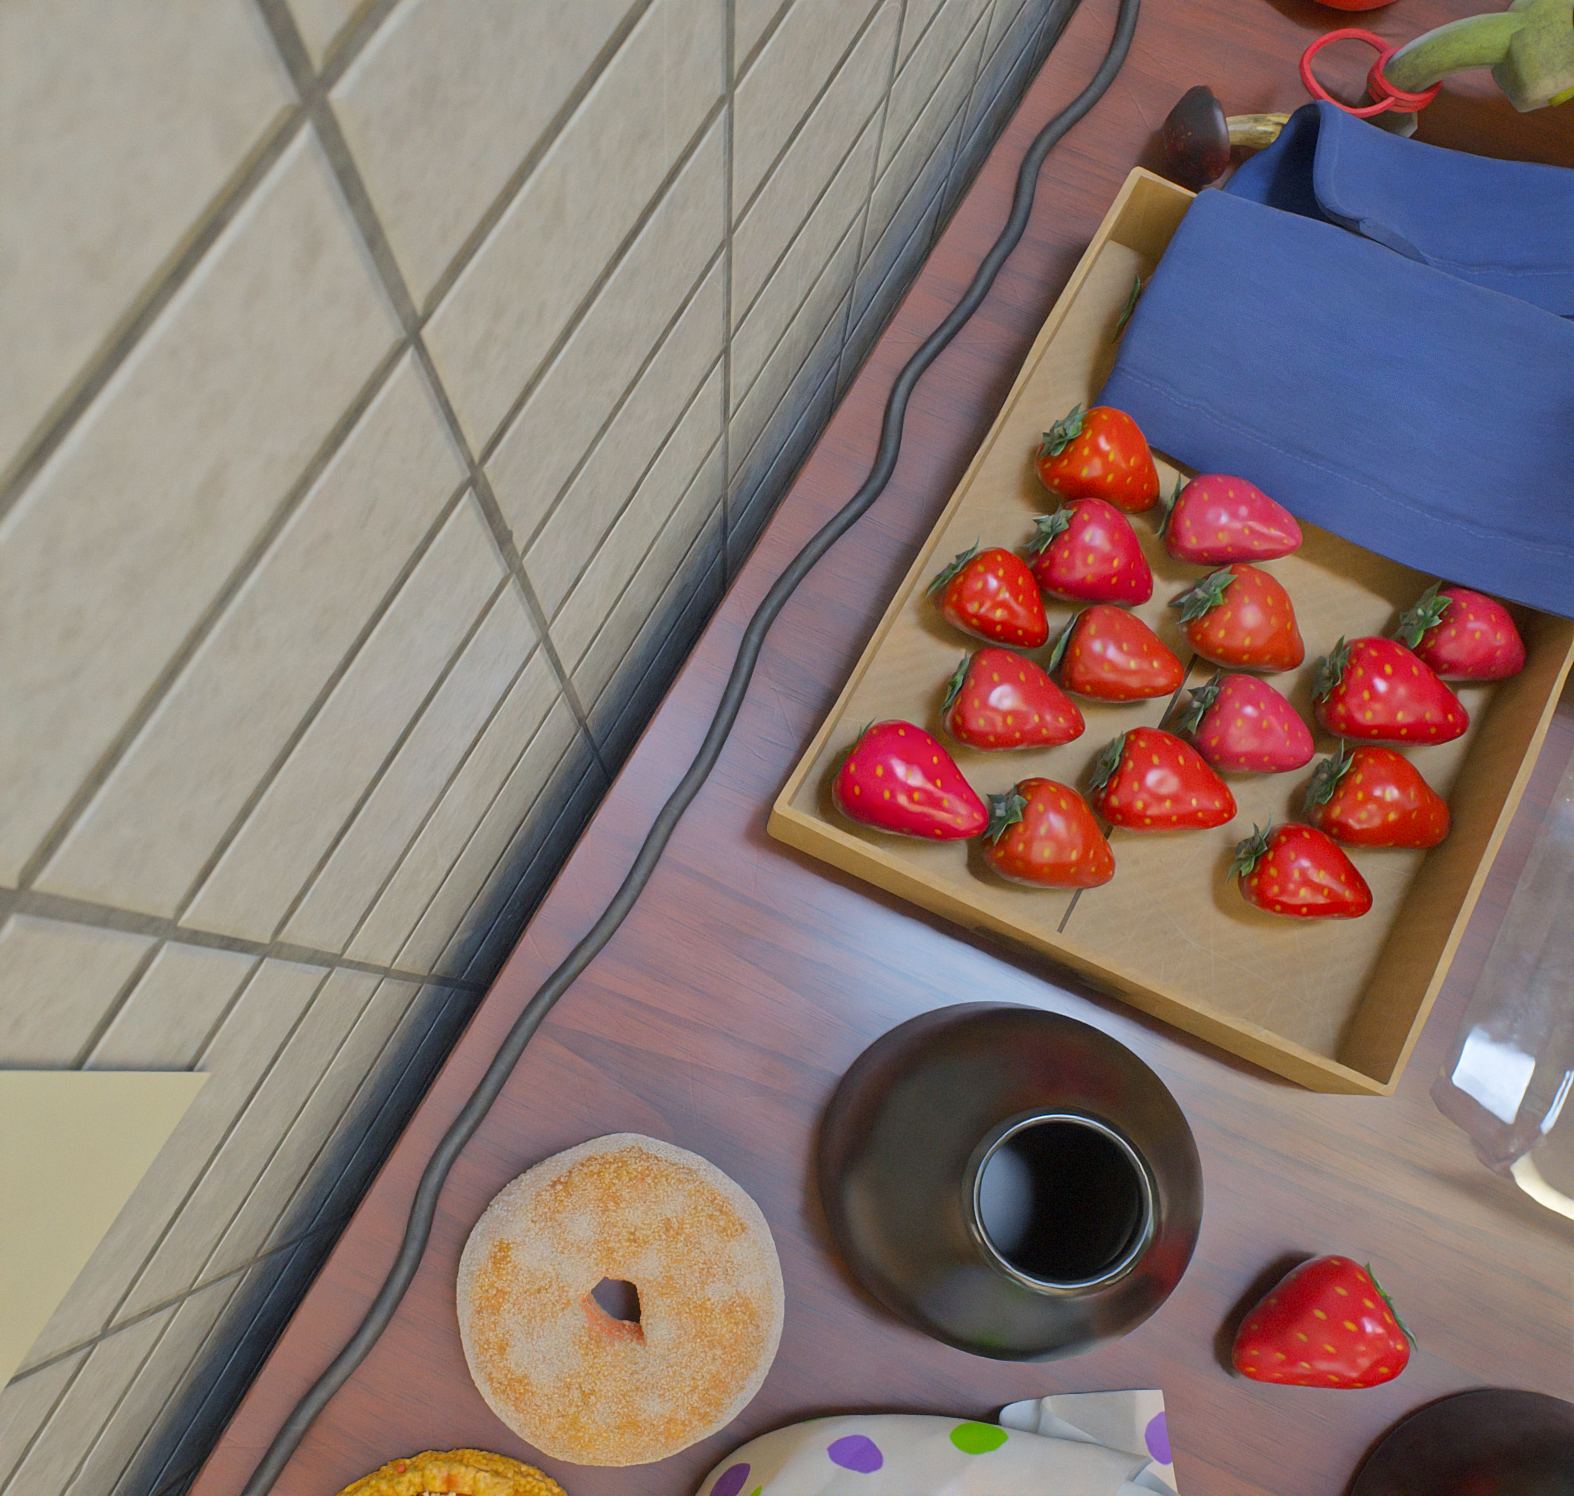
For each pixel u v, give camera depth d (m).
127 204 0.128
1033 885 0.395
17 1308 0.239
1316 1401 0.384
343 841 0.279
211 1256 0.349
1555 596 0.396
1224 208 0.424
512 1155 0.394
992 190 0.481
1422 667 0.400
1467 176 0.464
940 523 0.402
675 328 0.311
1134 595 0.421
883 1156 0.344
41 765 0.163
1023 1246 0.386
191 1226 0.319
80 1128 0.225
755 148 0.298
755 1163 0.396
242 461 0.170
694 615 0.527
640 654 0.467
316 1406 0.371
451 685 0.292
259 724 0.213
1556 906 0.422
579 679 0.401
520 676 0.340
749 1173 0.395
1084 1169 0.392
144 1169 0.264
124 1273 0.290
